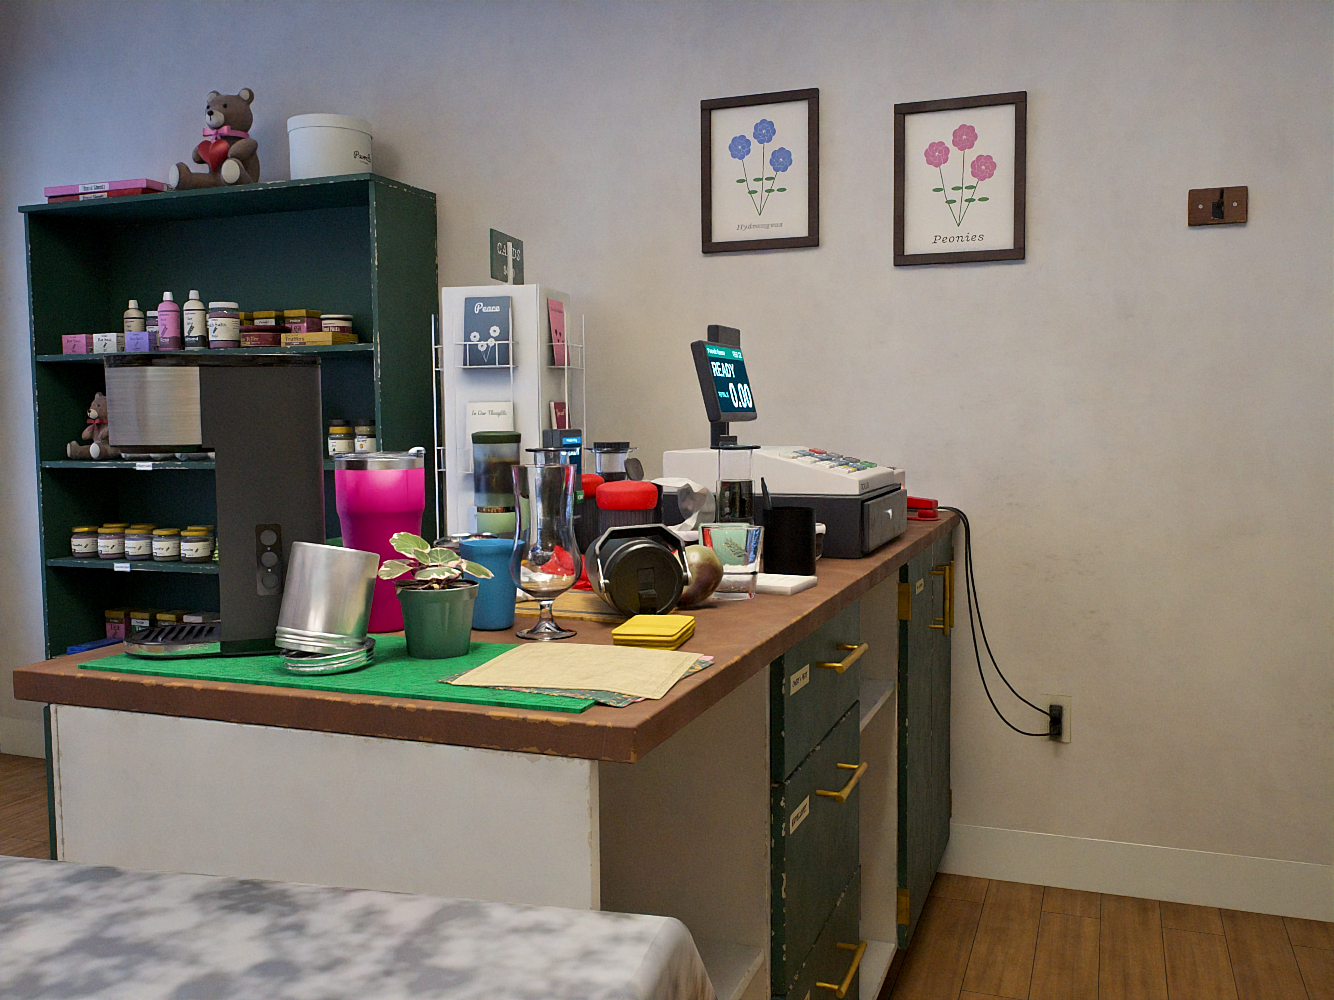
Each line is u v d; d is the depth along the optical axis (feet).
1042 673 9.336
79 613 12.101
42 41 12.529
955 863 9.672
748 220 9.895
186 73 11.889
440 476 11.102
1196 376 8.789
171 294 11.231
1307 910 8.763
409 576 4.389
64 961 1.375
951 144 9.268
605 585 4.381
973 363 9.356
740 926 4.773
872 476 6.839
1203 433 8.800
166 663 3.793
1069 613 9.231
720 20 9.889
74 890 1.582
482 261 10.847
